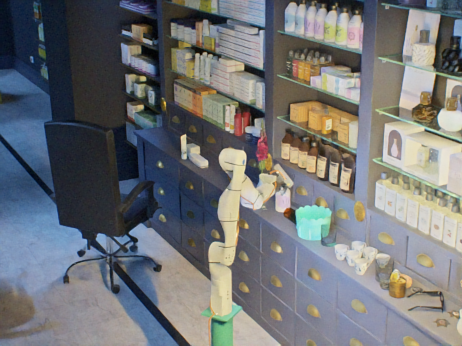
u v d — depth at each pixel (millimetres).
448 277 3319
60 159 4846
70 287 5088
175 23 5490
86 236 4983
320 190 4102
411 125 3546
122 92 6778
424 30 3288
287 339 4273
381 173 3670
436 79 3598
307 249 3855
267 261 4320
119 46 6638
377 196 3704
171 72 5697
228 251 3286
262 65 4465
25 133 8434
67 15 6333
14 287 5100
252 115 5233
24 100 9811
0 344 4453
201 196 4960
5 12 11387
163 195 5575
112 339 4484
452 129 3207
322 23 3901
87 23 6437
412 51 3321
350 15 3860
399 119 3679
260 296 4465
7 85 10606
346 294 3665
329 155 4050
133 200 4899
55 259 5485
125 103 6823
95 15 6451
